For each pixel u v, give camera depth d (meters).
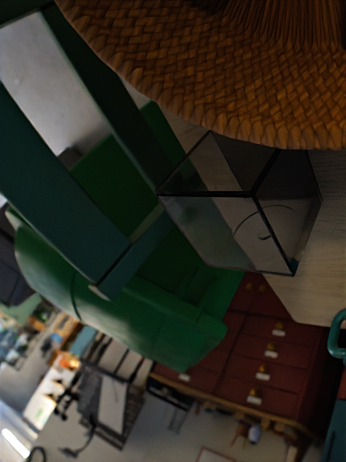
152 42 0.142
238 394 1.292
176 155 0.752
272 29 0.163
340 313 0.343
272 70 0.158
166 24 0.146
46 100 1.365
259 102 0.150
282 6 0.154
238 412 1.282
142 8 0.139
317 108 0.144
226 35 0.161
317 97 0.147
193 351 0.585
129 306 0.547
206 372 1.401
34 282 0.576
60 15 0.293
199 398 1.446
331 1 0.147
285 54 0.163
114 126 0.378
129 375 1.935
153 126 0.763
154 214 0.453
